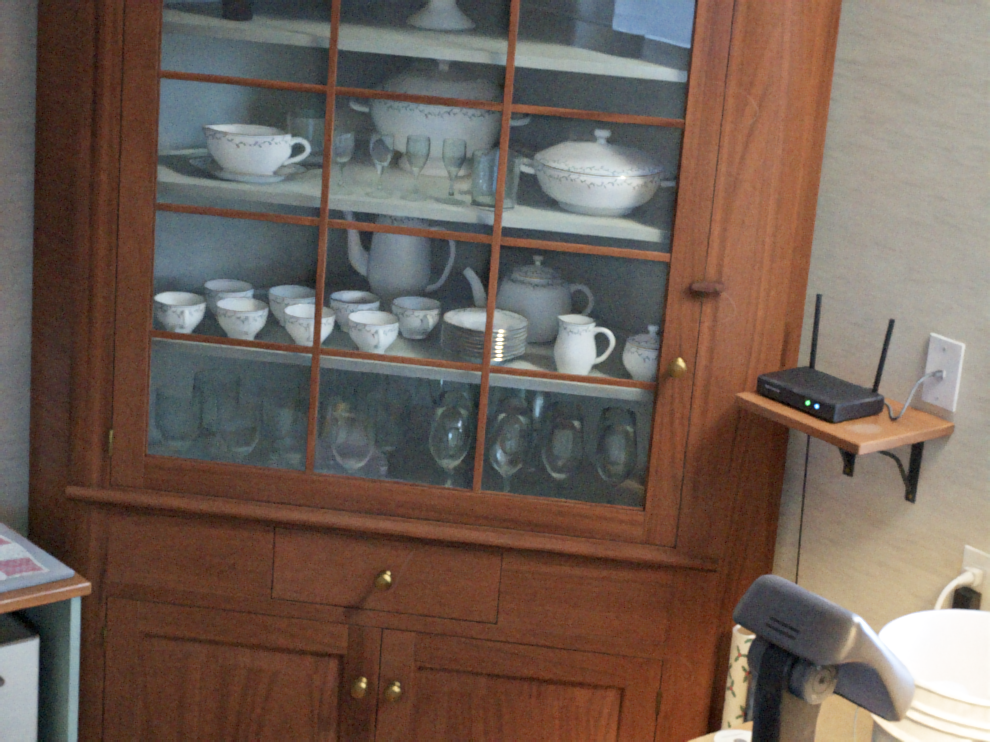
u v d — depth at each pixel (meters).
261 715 4.164
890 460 3.883
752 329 3.870
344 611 4.085
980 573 3.742
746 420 3.926
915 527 3.859
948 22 3.665
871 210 3.842
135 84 3.848
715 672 4.063
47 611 3.953
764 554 4.056
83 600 4.133
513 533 4.008
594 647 4.054
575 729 4.106
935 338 3.765
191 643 4.144
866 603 3.968
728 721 3.924
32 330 4.096
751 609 2.336
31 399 4.134
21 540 3.997
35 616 3.990
